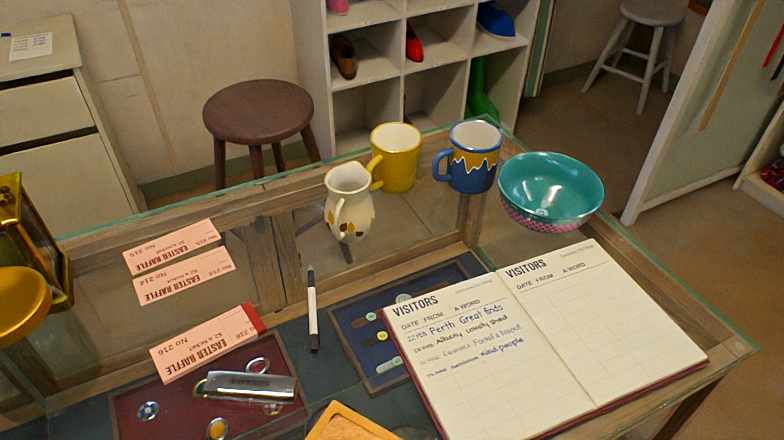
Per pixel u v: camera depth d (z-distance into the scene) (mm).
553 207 821
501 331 652
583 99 2813
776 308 1841
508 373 611
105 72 1832
